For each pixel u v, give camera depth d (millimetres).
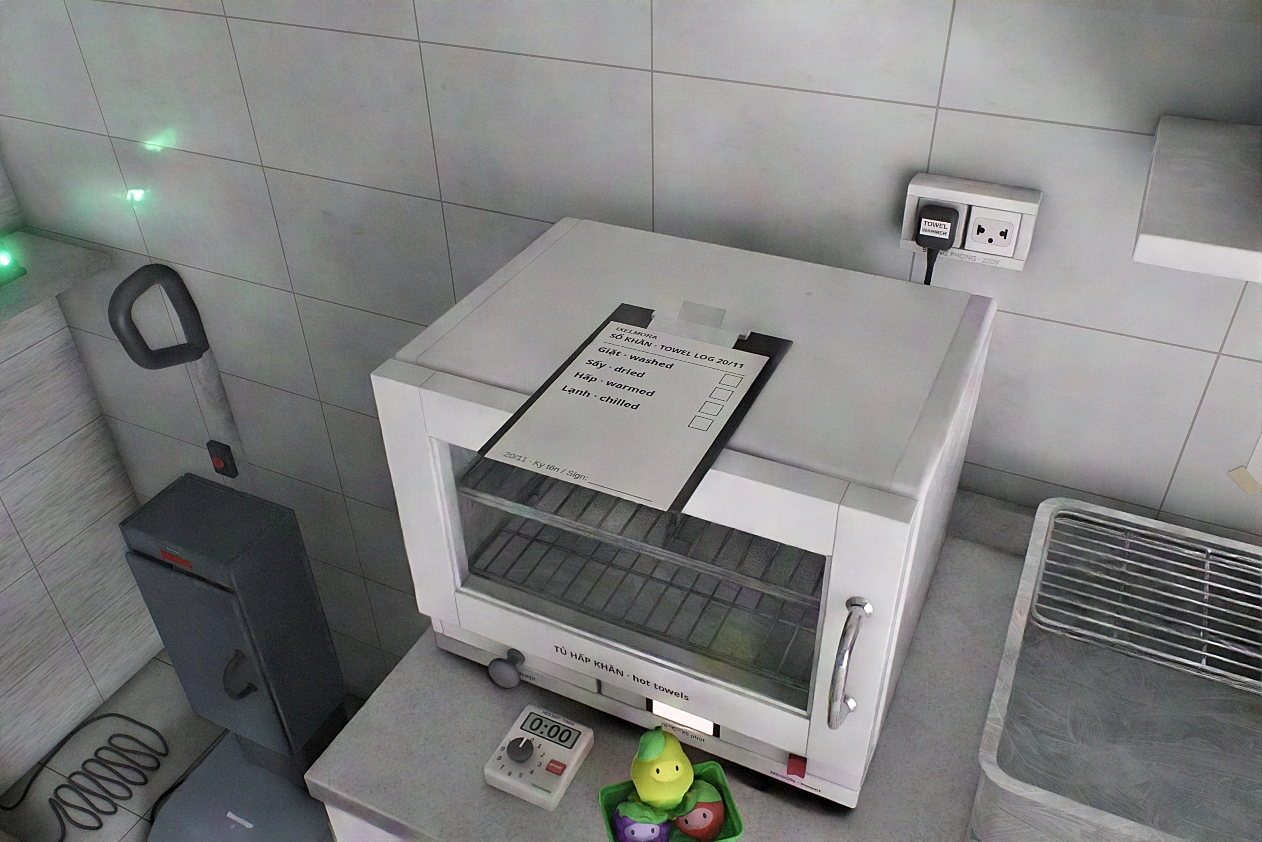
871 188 1036
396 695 1036
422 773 961
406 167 1295
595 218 1208
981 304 919
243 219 1486
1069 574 1086
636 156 1137
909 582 774
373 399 1581
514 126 1188
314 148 1347
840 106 1004
